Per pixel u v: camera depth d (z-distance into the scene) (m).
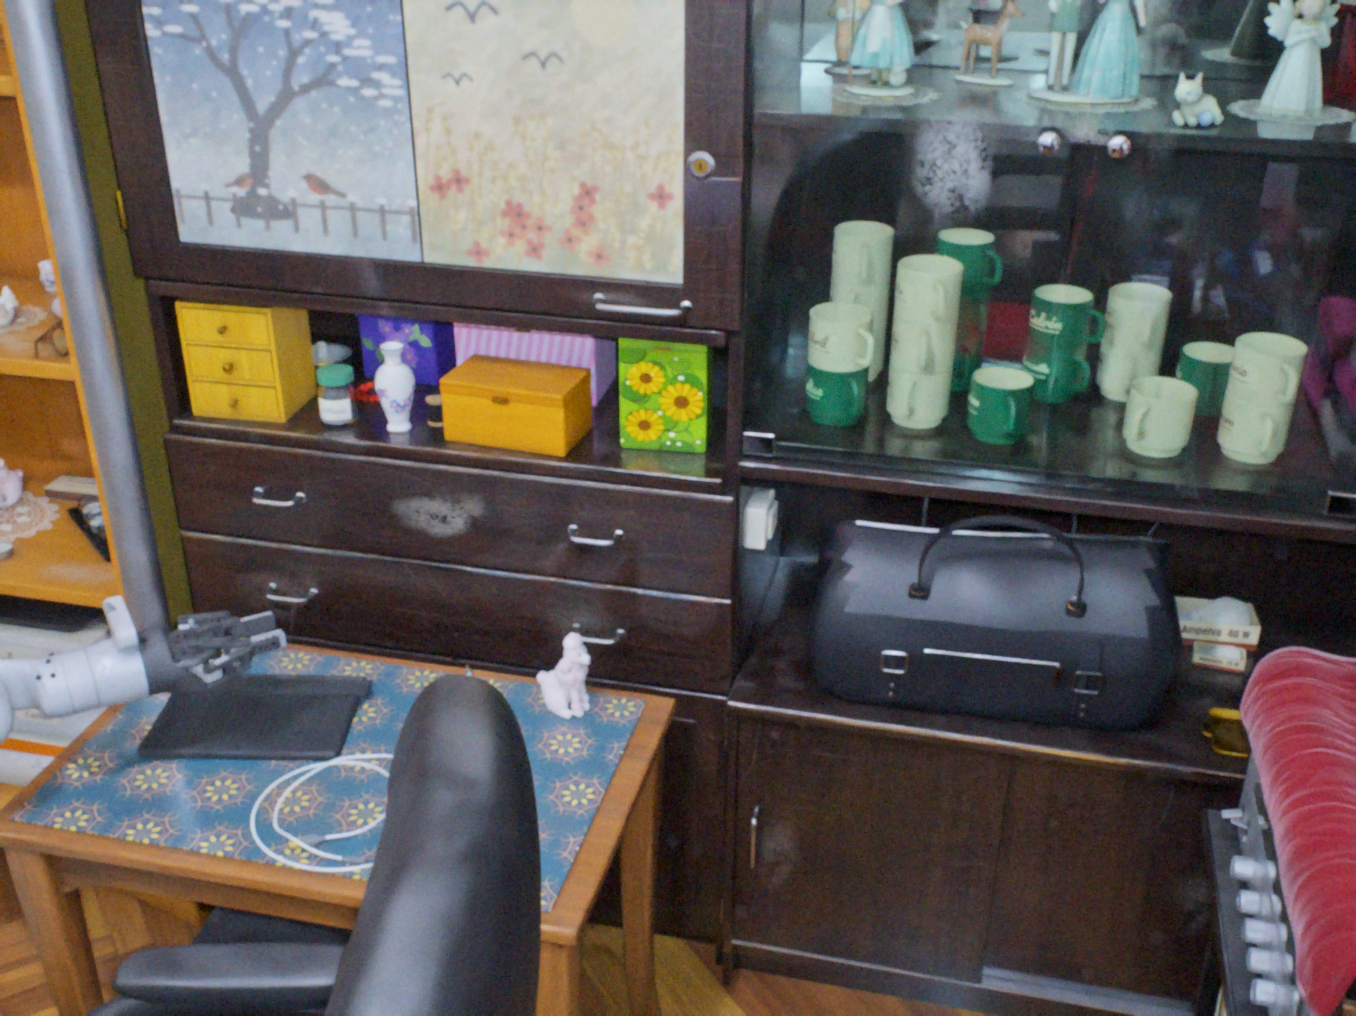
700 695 1.979
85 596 2.205
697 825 2.084
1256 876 1.489
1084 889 1.974
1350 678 1.472
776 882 2.072
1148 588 1.794
